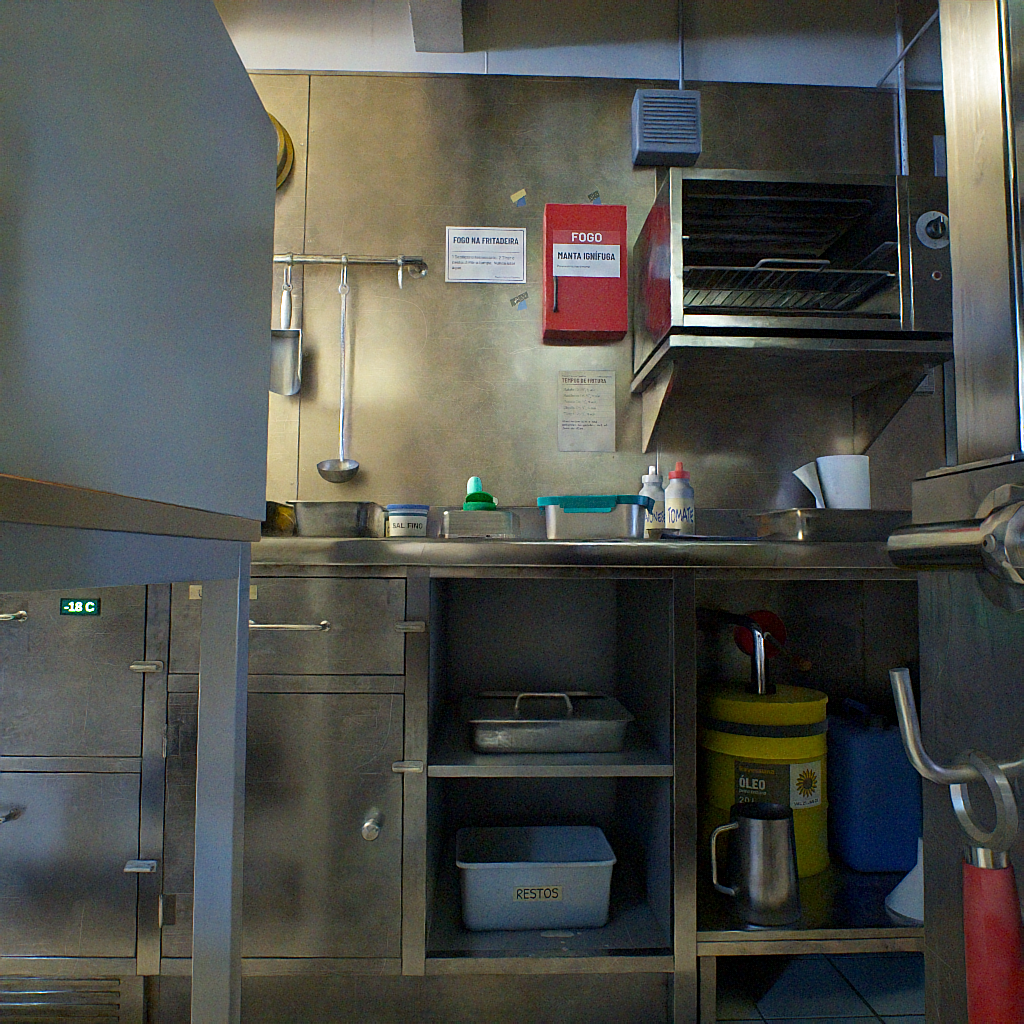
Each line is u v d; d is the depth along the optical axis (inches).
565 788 76.98
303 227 80.36
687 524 71.74
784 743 64.93
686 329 64.32
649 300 72.22
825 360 66.84
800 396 81.03
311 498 78.54
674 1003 52.83
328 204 80.61
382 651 53.70
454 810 76.47
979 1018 9.31
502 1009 54.29
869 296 69.47
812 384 75.84
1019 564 9.51
